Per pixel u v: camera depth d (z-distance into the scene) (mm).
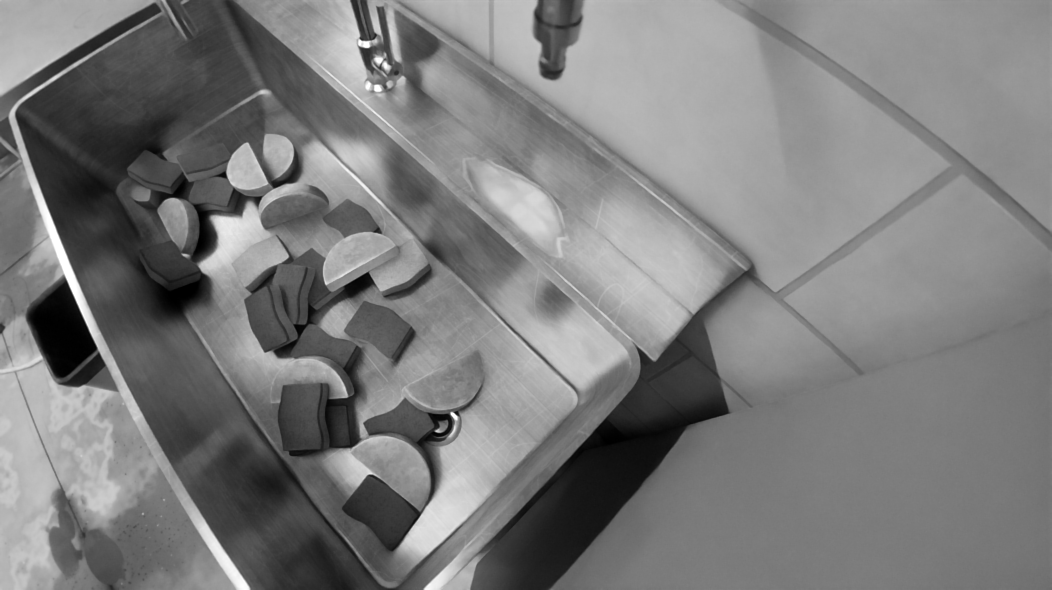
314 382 633
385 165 662
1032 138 166
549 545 634
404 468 591
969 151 194
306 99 755
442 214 615
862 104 224
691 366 595
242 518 428
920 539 135
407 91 602
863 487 185
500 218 521
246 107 913
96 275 515
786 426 308
